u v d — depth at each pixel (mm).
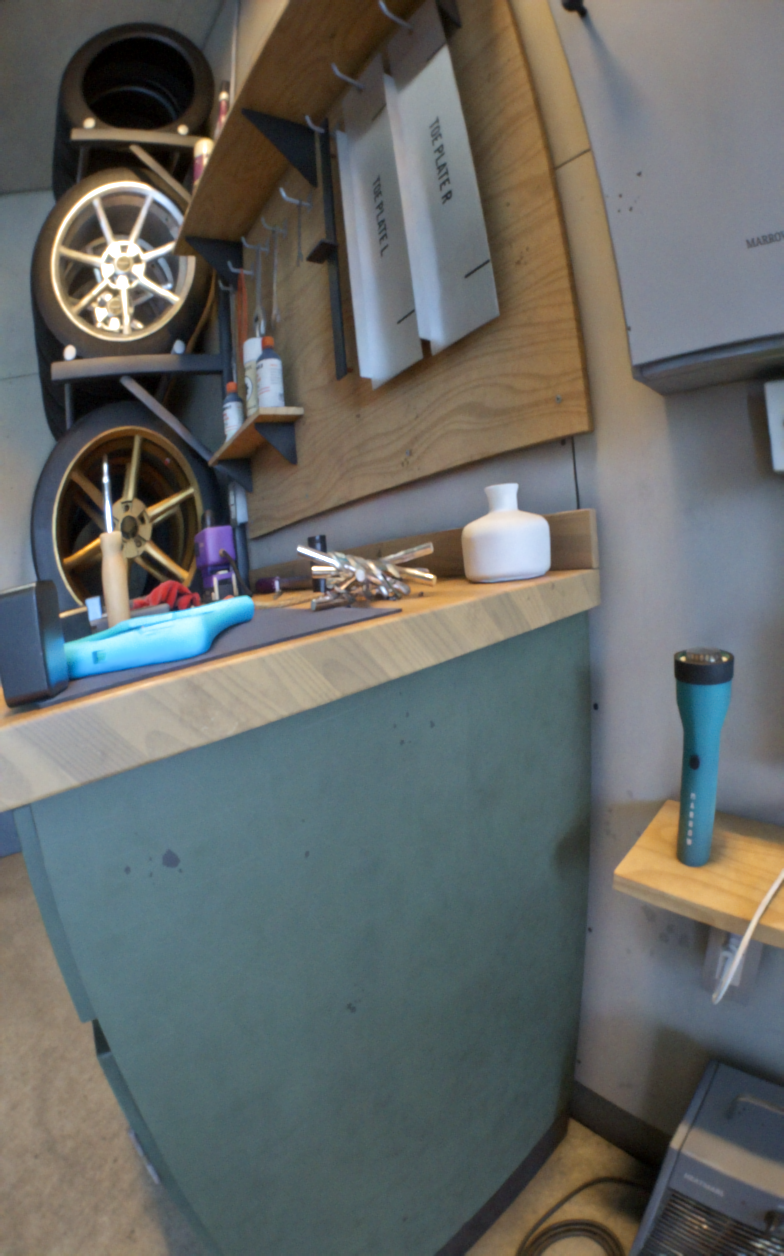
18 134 1447
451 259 617
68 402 1380
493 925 480
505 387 628
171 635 285
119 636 289
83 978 228
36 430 2246
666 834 477
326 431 1016
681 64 261
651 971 581
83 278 1470
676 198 320
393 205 687
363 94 684
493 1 454
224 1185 283
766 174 244
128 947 249
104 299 1457
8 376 2074
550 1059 607
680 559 493
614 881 444
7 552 2197
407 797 392
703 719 387
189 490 1510
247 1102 301
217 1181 280
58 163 1199
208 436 1784
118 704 238
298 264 940
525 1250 511
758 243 273
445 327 654
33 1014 978
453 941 440
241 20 1178
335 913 351
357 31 620
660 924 566
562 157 488
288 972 325
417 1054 418
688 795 412
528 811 506
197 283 1415
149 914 259
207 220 1112
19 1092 724
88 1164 621
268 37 592
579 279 521
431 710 405
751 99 224
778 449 347
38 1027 939
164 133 1173
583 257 508
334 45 647
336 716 345
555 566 598
